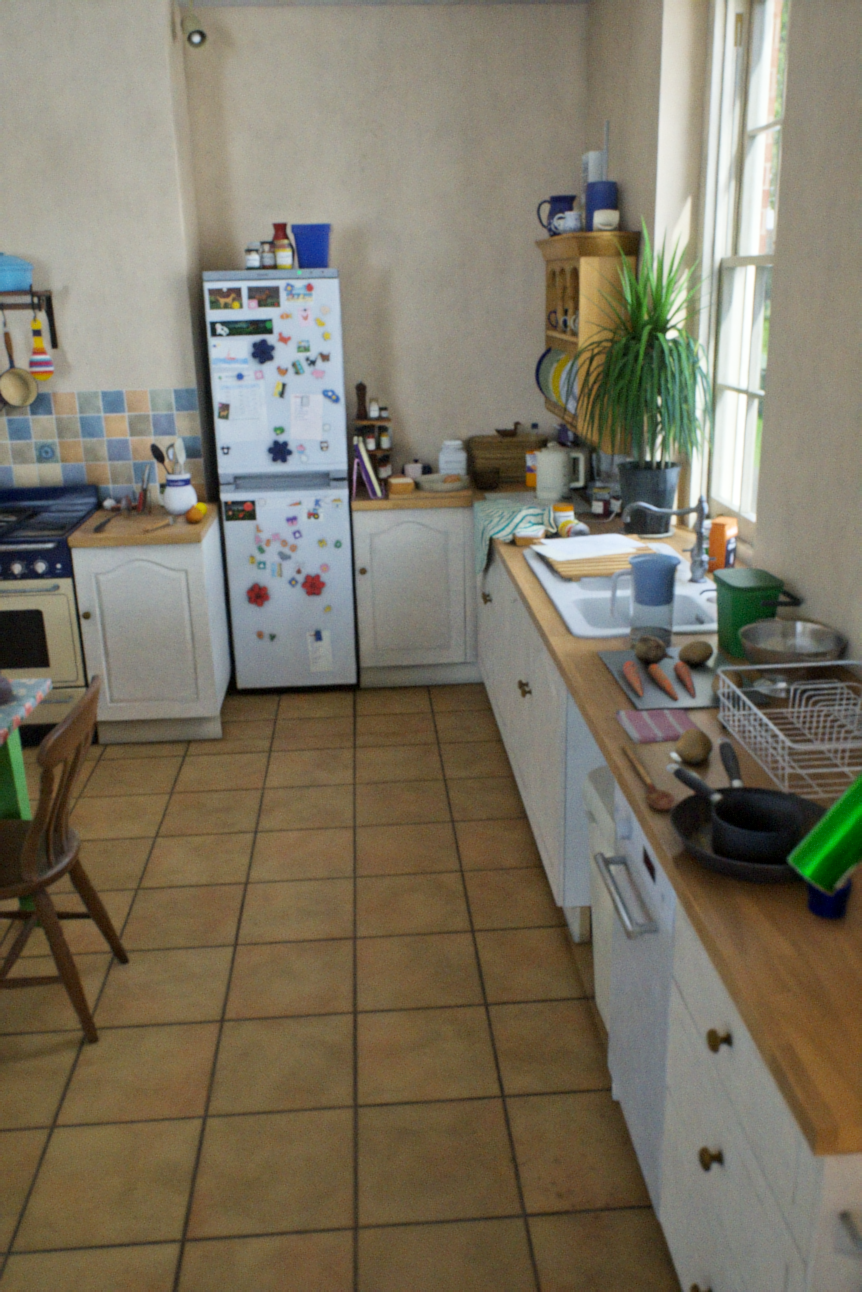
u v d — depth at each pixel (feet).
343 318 16.915
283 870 11.757
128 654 14.563
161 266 15.003
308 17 15.618
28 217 14.701
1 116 14.308
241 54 15.705
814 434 8.592
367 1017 9.375
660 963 6.516
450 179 16.406
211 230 16.398
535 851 12.021
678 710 7.866
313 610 16.279
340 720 15.737
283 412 15.363
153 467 15.807
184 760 14.545
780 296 9.157
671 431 12.258
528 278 16.919
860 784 4.841
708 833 6.188
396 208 16.479
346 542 15.996
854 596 8.010
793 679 8.053
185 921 10.855
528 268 16.873
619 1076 7.804
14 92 14.232
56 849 9.294
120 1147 8.024
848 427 7.989
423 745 14.824
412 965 10.073
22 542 13.952
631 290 12.324
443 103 16.081
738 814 6.129
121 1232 7.302
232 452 15.485
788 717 7.804
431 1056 8.888
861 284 7.688
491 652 14.784
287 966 10.103
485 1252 7.087
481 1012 9.406
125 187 14.669
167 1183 7.692
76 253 14.879
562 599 10.644
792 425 9.020
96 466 15.746
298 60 15.778
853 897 5.548
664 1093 6.561
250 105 15.915
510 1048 8.958
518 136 16.287
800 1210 4.437
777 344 9.267
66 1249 7.191
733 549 11.581
